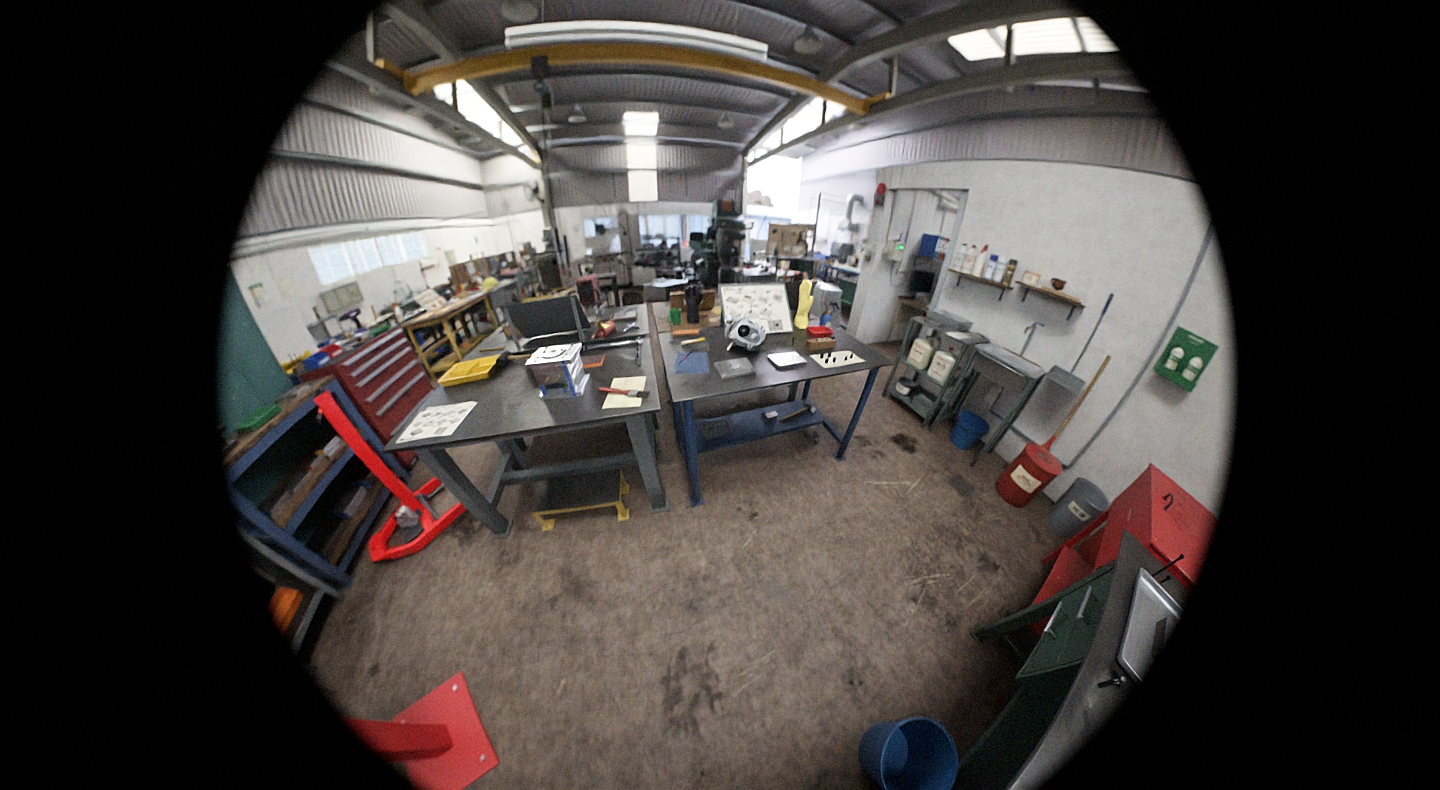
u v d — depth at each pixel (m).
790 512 1.367
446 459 0.817
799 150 7.961
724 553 1.166
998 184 1.261
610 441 1.795
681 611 0.925
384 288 2.747
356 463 0.989
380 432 1.068
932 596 0.897
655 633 0.838
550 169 6.350
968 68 2.278
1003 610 0.742
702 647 0.804
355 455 0.993
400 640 0.499
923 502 1.365
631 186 7.521
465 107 3.119
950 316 1.945
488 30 1.657
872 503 1.393
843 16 2.151
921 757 0.346
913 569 1.029
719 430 1.708
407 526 0.935
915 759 0.355
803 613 0.918
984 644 0.648
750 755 0.471
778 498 1.448
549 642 0.732
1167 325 0.469
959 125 3.316
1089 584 0.334
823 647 0.790
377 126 1.795
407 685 0.373
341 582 0.511
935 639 0.732
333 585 0.497
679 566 1.100
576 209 7.222
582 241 7.841
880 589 0.972
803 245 6.090
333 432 0.844
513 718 0.452
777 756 0.464
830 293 2.735
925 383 2.345
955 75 2.643
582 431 1.864
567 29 0.537
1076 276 0.949
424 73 1.192
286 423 0.439
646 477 1.184
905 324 3.624
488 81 2.686
